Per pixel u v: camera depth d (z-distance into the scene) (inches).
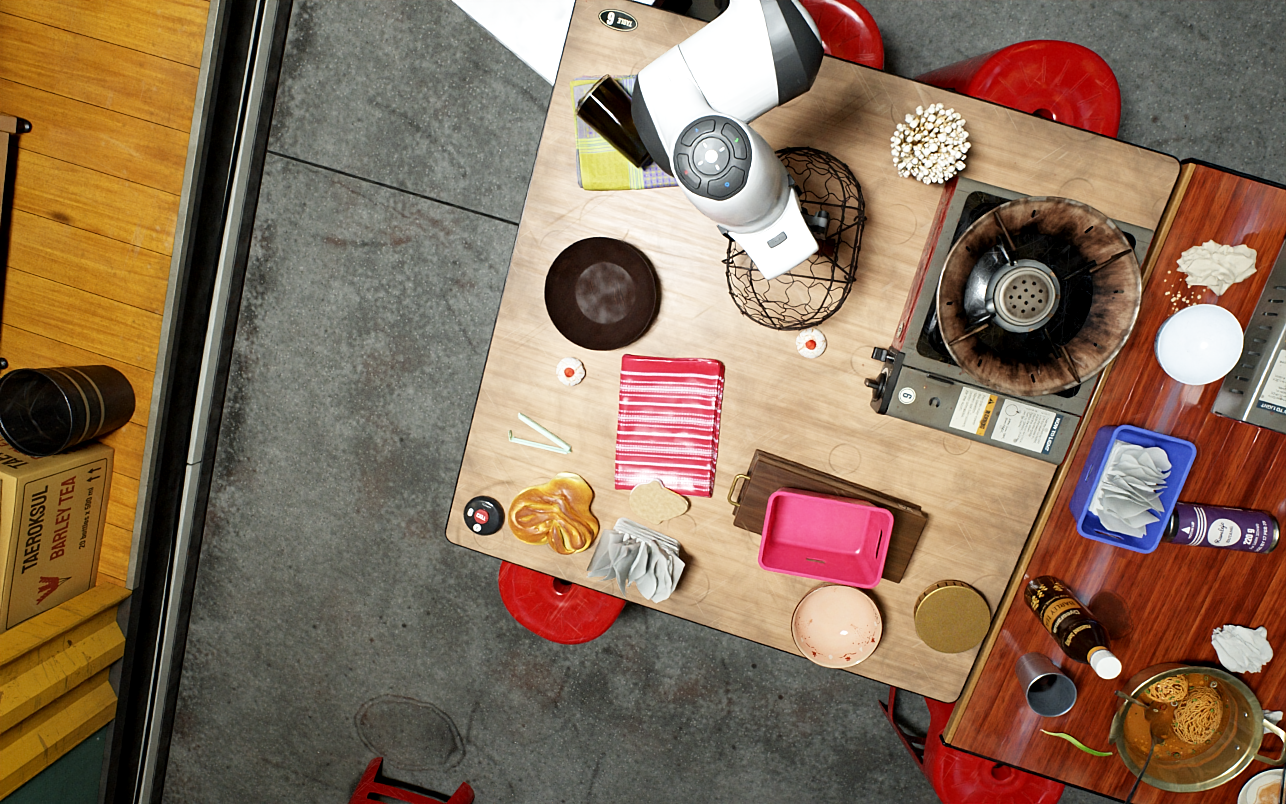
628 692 87.87
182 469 84.50
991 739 52.92
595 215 48.40
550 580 66.51
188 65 69.46
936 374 44.50
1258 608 49.03
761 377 49.15
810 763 86.95
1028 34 70.07
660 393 49.66
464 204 79.26
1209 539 46.06
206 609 92.43
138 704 90.26
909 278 46.92
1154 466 44.82
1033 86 54.71
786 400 49.25
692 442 50.07
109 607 78.88
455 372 82.88
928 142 41.00
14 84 71.75
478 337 81.83
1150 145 70.65
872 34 55.22
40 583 73.98
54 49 70.64
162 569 87.14
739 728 87.13
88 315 75.49
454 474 85.18
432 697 91.05
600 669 87.72
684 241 48.07
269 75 77.57
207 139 71.92
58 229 74.09
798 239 30.64
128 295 74.56
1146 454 44.92
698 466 50.22
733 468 50.52
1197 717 48.81
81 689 79.94
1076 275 42.79
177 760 97.36
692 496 51.22
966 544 49.68
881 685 84.12
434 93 77.43
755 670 85.51
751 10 25.83
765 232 30.77
